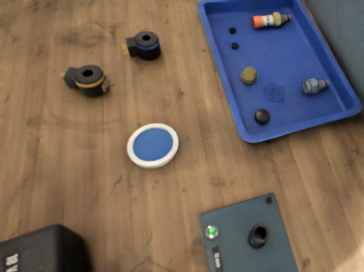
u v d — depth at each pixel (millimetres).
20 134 398
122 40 526
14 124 404
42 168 381
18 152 385
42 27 503
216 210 388
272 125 492
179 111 472
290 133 495
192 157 434
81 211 364
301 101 534
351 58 571
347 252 408
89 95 444
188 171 421
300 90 549
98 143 415
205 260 364
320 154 486
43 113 421
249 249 370
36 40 486
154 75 500
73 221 356
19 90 432
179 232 375
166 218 381
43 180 374
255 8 642
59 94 443
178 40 555
